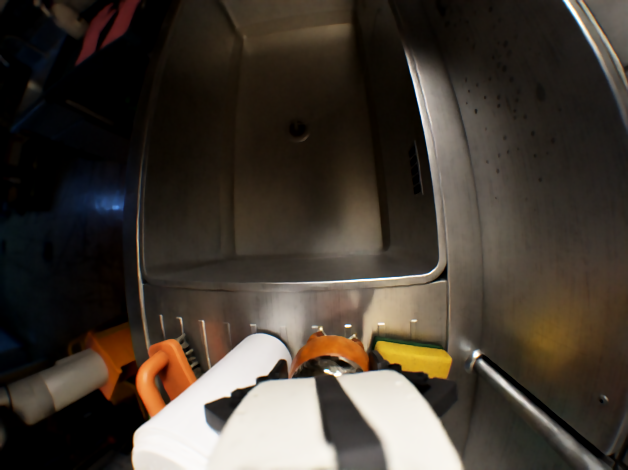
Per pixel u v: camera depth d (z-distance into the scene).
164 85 0.346
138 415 0.790
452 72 0.263
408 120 0.325
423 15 0.289
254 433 0.061
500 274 0.211
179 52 0.374
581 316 0.102
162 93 0.344
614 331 0.073
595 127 0.087
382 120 0.488
